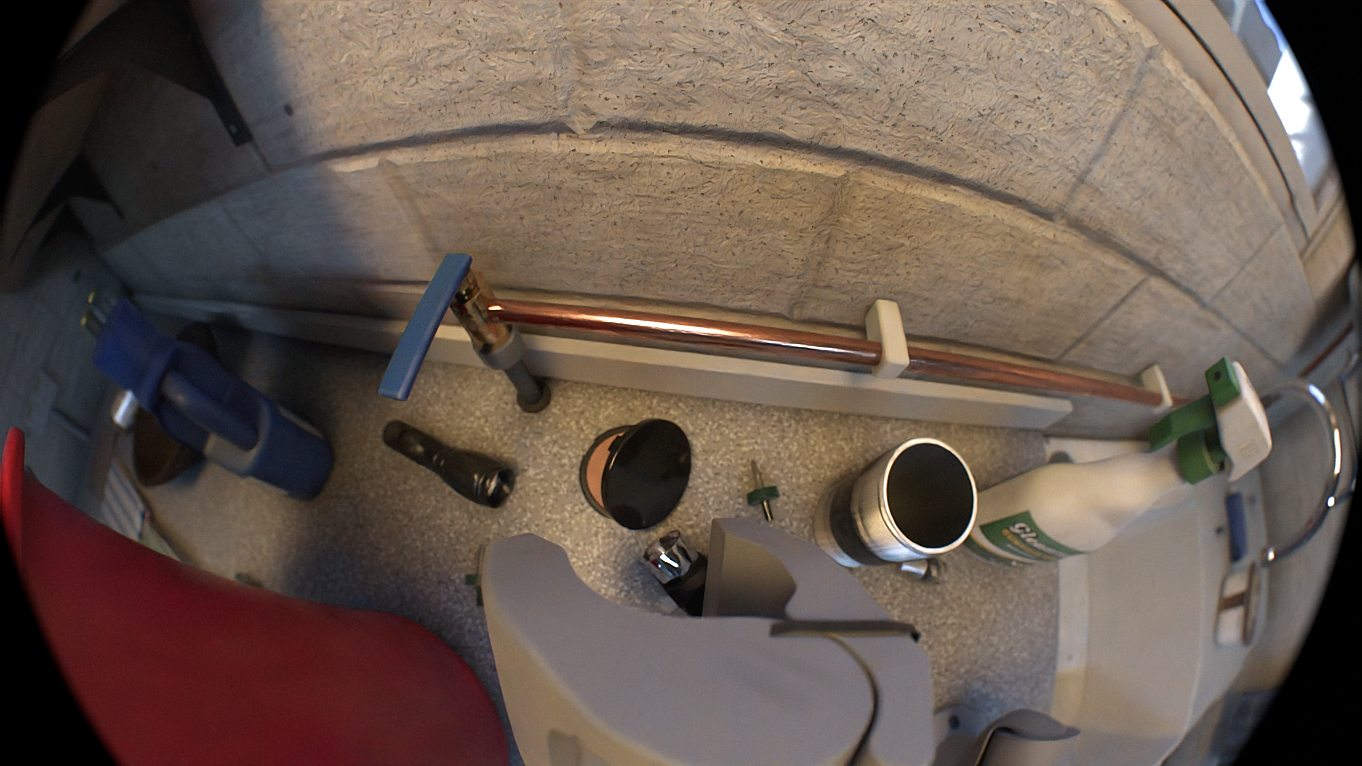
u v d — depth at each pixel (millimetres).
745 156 163
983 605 244
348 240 234
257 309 337
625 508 249
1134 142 88
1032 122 109
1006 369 205
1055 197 134
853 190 168
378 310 319
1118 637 343
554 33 120
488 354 247
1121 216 123
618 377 333
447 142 166
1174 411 96
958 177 146
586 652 62
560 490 303
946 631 237
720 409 340
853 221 184
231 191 179
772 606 103
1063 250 159
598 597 82
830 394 312
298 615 119
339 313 334
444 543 275
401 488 295
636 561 277
